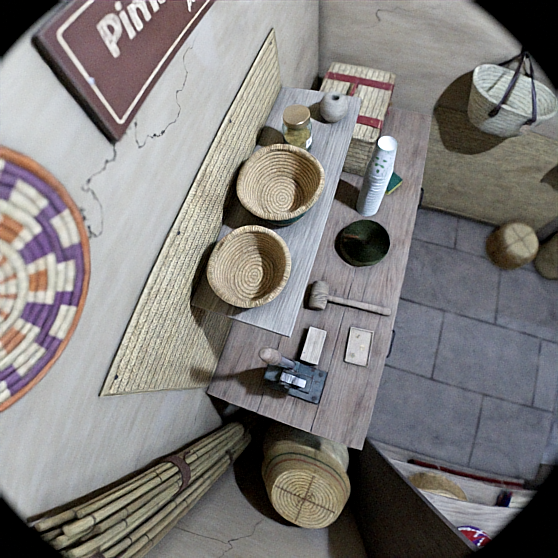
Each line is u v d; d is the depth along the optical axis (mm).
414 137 1181
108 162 358
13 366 286
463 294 1726
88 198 345
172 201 516
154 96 397
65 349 369
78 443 431
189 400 857
